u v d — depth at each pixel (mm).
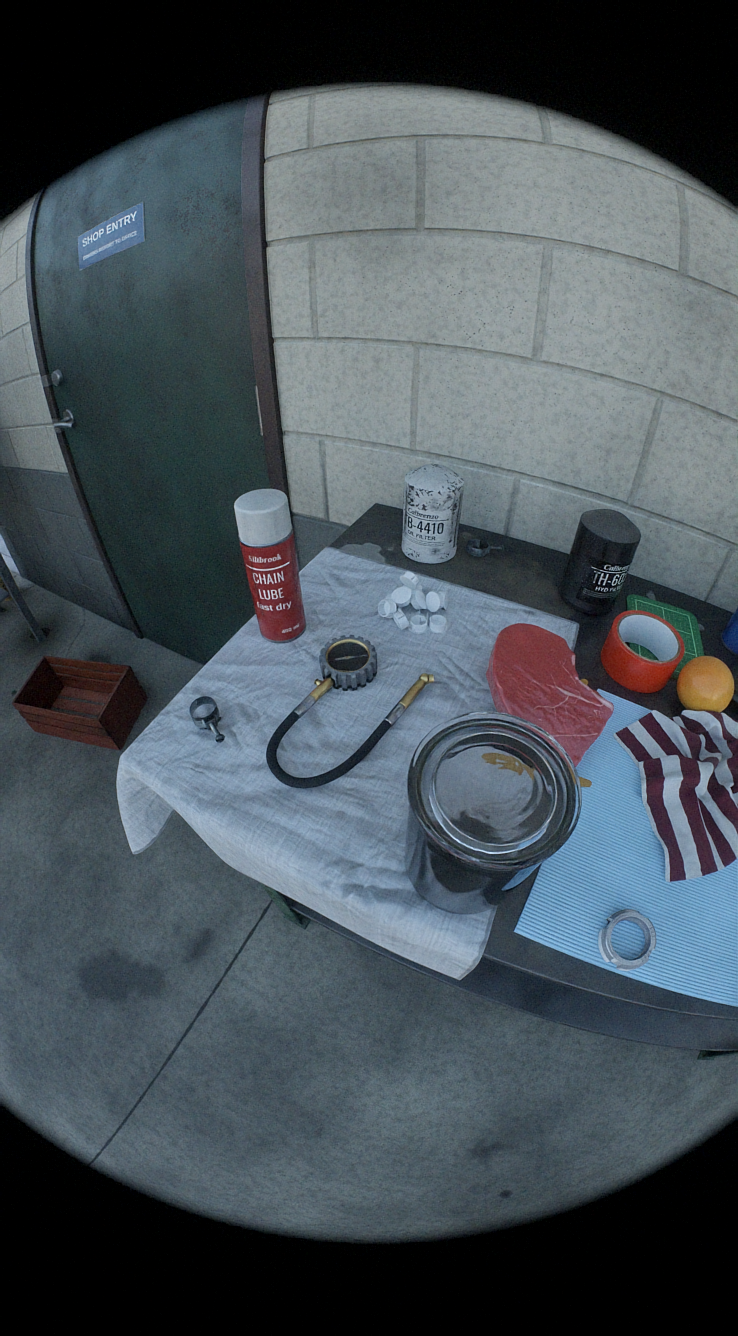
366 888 393
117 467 1203
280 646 614
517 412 662
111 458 1187
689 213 288
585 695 483
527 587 711
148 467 1143
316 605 675
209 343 797
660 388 525
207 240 616
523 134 298
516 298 533
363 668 545
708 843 385
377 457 838
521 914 373
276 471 952
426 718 532
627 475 643
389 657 600
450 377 670
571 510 733
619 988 316
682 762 443
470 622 649
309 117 352
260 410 857
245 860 460
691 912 352
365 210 504
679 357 478
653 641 594
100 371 963
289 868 411
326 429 842
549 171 348
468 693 557
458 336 615
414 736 515
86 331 878
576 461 671
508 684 496
